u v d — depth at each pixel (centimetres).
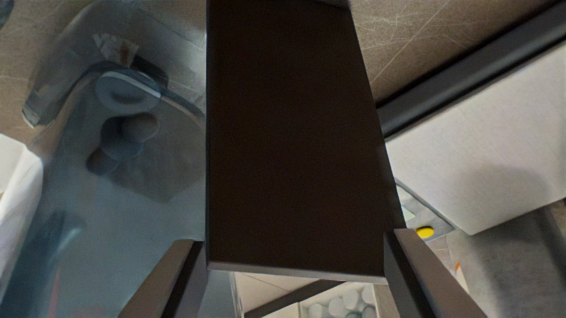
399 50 34.7
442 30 33.6
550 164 39.7
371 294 257.4
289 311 275.9
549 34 31.1
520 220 49.2
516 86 32.5
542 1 32.5
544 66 31.3
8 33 31.0
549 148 38.1
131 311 7.3
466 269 50.6
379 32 33.3
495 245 48.7
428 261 8.3
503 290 46.5
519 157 38.6
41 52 32.3
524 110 34.4
